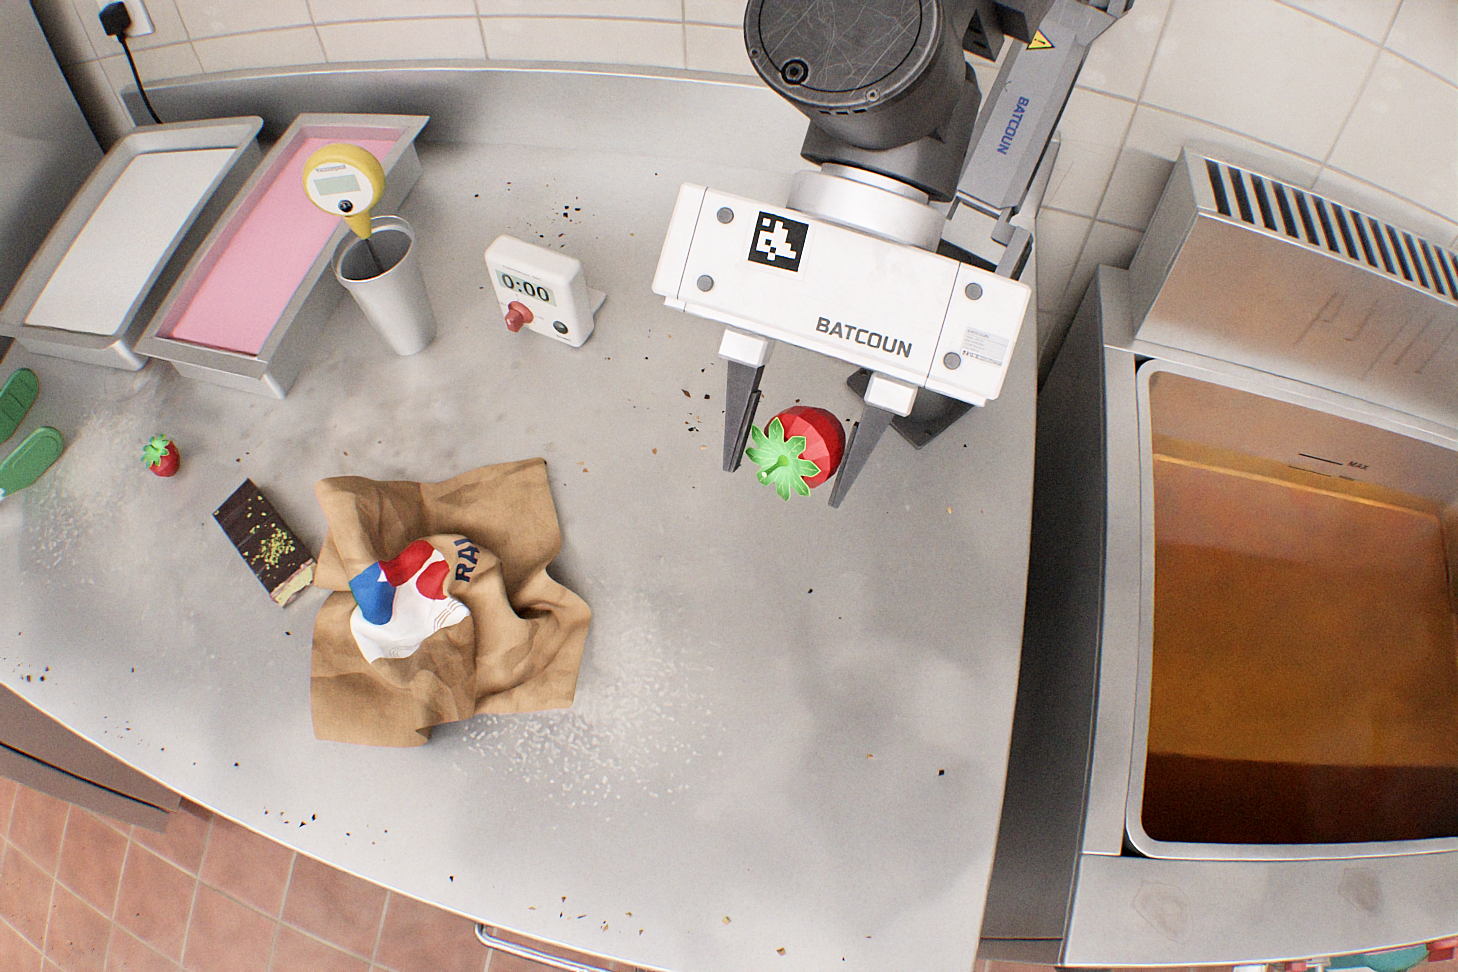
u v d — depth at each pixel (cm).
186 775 51.7
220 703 54.7
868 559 61.3
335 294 72.1
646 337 70.8
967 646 58.0
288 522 62.3
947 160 29.1
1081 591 65.7
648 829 51.9
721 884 50.2
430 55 76.3
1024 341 70.9
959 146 29.4
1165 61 61.0
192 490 63.6
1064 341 85.8
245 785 51.8
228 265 70.8
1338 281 58.0
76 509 62.4
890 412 32.1
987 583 60.3
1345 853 48.3
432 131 83.0
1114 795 52.4
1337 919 45.8
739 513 63.0
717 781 53.6
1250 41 56.1
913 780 53.5
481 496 62.2
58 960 108.8
